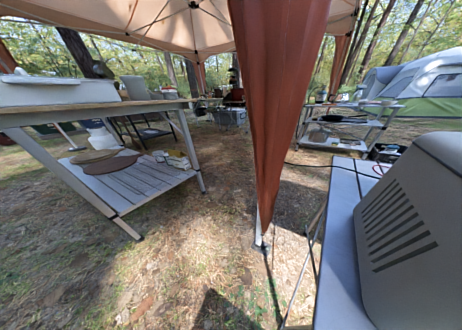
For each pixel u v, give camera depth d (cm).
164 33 242.9
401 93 373.1
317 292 15.4
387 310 10.9
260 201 44.9
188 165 91.5
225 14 213.3
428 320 8.5
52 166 40.1
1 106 30.0
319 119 161.3
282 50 21.4
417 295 9.1
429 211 10.4
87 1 161.5
